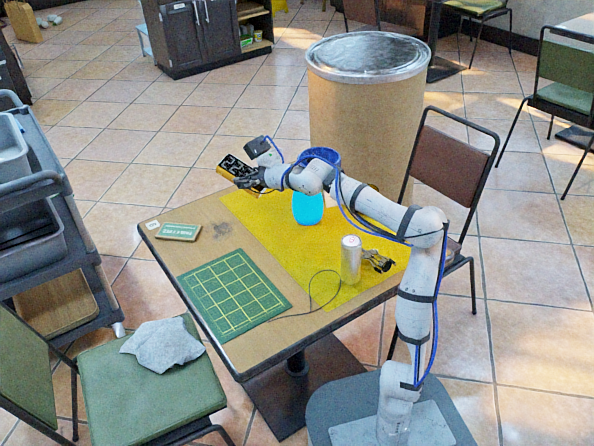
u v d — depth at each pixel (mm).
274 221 1641
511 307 2216
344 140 2295
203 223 1657
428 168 1946
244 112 3901
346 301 1349
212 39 4426
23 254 1782
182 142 3583
